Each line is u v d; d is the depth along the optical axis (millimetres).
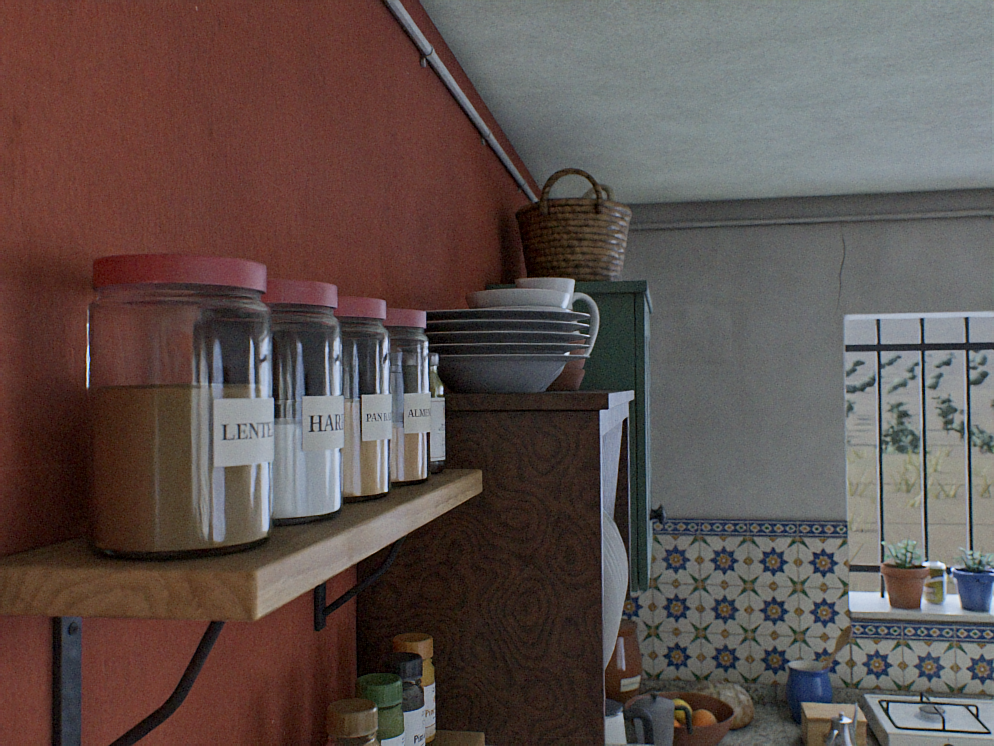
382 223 1201
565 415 1046
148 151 661
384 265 1206
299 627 918
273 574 479
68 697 557
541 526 1049
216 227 758
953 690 2791
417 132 1378
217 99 764
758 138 2196
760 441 2896
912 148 2311
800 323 2880
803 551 2863
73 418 574
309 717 941
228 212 780
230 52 788
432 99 1470
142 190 653
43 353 547
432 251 1453
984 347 2948
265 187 852
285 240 895
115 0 625
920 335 2983
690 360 2932
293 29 922
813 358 2873
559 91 1830
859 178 2638
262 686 834
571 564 1043
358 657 1082
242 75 809
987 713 2584
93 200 597
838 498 2857
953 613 2794
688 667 2916
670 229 2948
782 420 2886
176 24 702
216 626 543
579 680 1040
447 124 1569
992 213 2778
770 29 1527
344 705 783
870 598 2993
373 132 1170
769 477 2891
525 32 1526
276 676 864
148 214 660
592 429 1041
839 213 2865
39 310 545
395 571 1076
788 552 2870
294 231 917
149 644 655
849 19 1490
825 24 1509
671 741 2339
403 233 1293
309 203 957
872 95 1883
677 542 2925
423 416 857
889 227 2841
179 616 465
